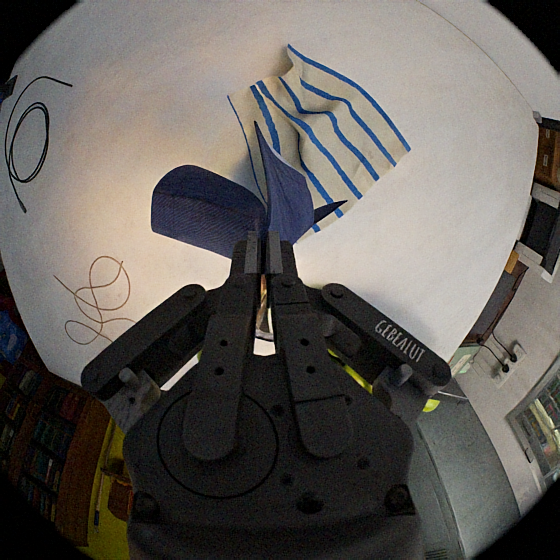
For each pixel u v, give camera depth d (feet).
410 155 1.123
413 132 1.051
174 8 0.530
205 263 1.345
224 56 0.786
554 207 1.325
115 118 0.849
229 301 0.269
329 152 1.049
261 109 0.962
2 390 1.788
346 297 0.283
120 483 2.576
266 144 0.526
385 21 0.658
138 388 0.196
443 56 0.745
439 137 1.060
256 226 0.383
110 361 0.190
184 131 0.972
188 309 0.255
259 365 0.213
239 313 0.256
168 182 0.453
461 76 0.807
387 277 1.522
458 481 1.591
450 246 1.452
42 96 0.556
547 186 1.445
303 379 0.184
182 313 0.250
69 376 1.843
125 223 1.161
